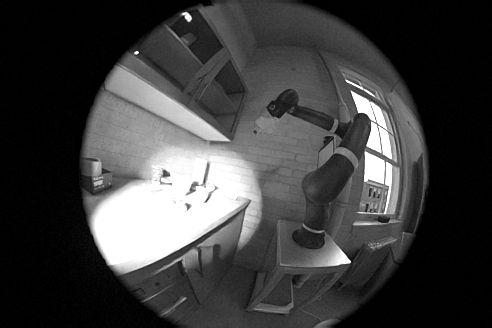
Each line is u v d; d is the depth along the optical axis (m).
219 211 0.400
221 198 0.591
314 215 0.384
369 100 0.585
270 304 0.237
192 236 0.199
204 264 0.275
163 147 0.494
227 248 0.519
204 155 0.963
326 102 0.684
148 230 0.116
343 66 0.589
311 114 0.426
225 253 0.496
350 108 0.593
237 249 0.788
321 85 0.702
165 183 0.486
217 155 0.944
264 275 0.566
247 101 0.925
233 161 0.886
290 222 0.628
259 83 0.918
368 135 0.183
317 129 0.704
